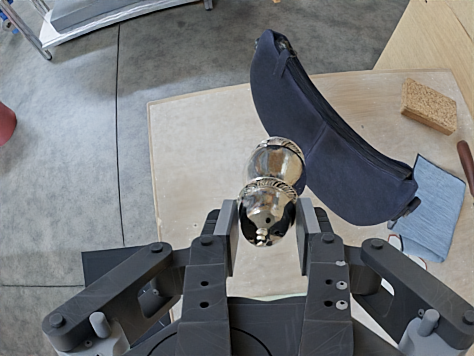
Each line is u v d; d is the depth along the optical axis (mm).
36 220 1313
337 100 442
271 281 382
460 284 346
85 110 1450
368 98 440
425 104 399
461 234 367
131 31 1572
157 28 1558
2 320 1179
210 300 76
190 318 70
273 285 380
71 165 1373
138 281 94
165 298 110
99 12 1433
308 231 115
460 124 415
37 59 1607
